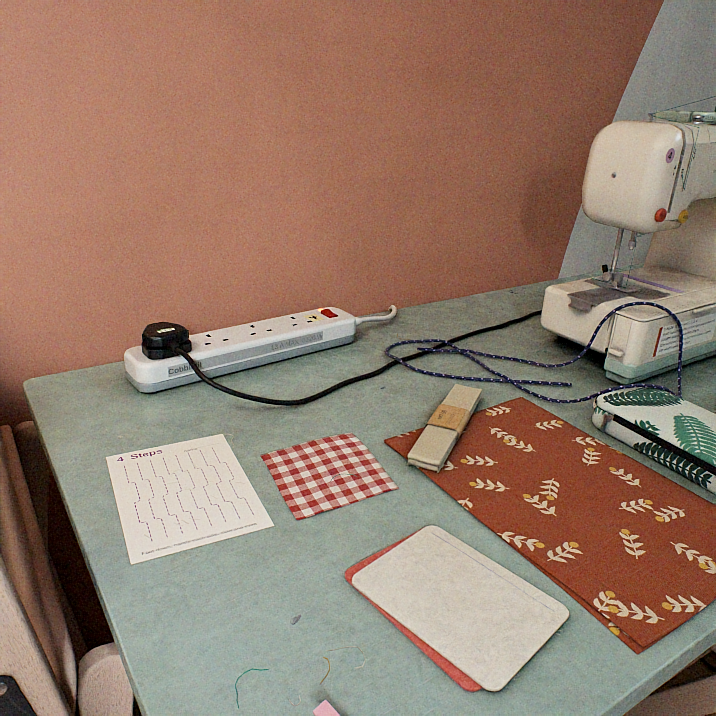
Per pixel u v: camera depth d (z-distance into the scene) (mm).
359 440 602
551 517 502
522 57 1033
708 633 404
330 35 841
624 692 361
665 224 714
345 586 429
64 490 515
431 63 942
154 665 366
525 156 1116
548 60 1065
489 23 973
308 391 694
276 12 792
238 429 614
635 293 775
